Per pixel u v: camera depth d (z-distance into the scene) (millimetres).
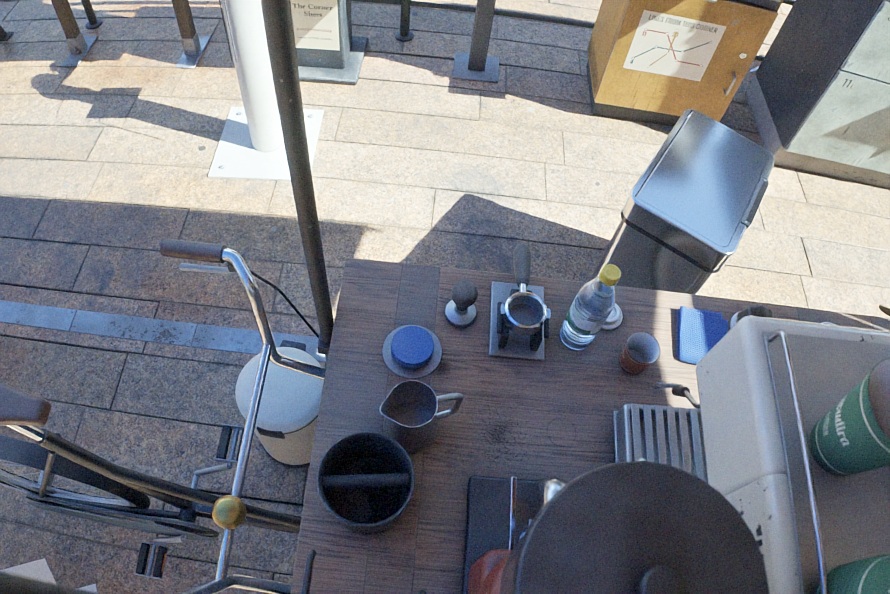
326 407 1006
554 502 425
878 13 1906
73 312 2048
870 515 501
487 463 980
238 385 1590
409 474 870
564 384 1062
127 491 1405
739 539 417
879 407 507
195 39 2738
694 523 420
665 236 1577
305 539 894
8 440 1204
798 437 538
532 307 1063
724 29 2256
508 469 977
